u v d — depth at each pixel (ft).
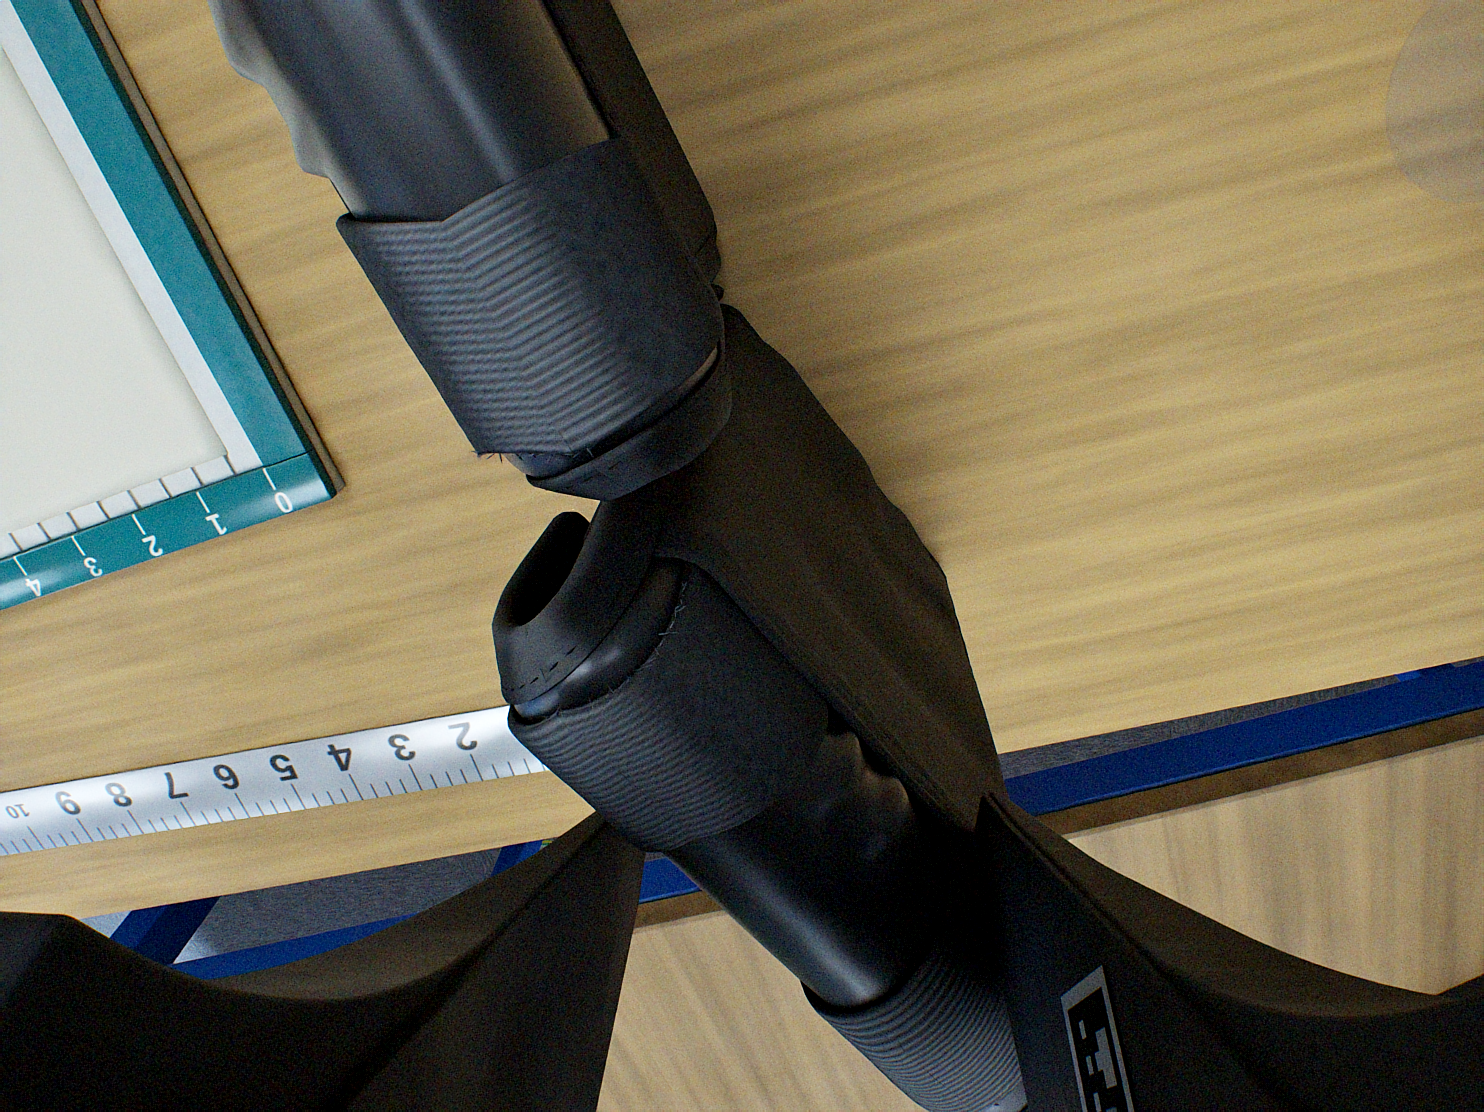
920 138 0.774
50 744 1.111
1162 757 1.188
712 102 0.770
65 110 0.770
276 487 0.904
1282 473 0.888
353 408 0.903
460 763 1.085
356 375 0.888
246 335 0.842
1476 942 1.172
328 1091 0.188
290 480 0.900
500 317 0.280
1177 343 0.839
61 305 0.844
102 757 1.115
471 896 0.314
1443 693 1.116
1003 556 0.941
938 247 0.813
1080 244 0.805
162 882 1.205
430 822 1.134
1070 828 1.129
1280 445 0.876
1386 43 0.724
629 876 0.446
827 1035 1.297
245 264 0.845
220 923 5.481
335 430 0.914
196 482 0.919
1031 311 0.833
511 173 0.275
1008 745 1.043
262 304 0.861
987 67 0.748
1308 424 0.866
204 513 0.920
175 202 0.791
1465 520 0.900
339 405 0.902
